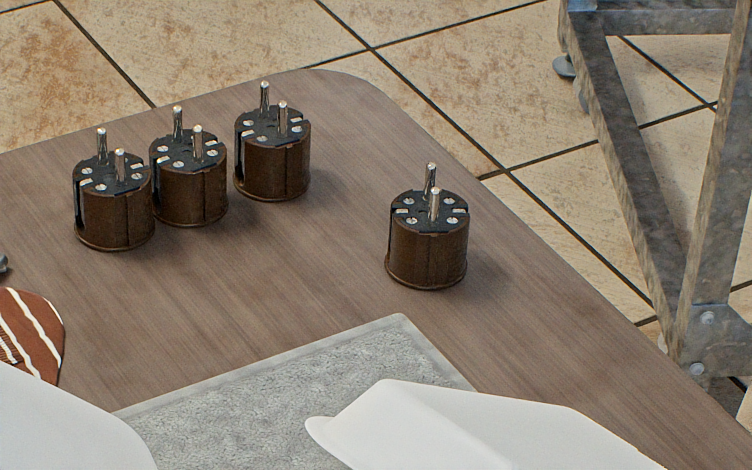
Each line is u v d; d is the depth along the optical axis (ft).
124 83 8.798
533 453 2.644
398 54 9.005
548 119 8.632
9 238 3.892
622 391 3.581
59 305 3.741
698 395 3.576
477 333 3.695
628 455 2.954
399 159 4.105
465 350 3.659
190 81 8.818
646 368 3.628
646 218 7.482
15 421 2.788
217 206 3.923
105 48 9.013
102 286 3.785
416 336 3.665
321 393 3.546
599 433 3.010
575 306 3.758
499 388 3.583
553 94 8.779
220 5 9.300
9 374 2.888
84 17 9.210
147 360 3.628
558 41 8.783
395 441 2.600
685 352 6.928
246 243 3.888
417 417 2.601
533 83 8.842
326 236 3.908
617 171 7.774
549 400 3.560
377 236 3.910
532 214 8.120
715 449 3.471
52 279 3.799
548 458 2.660
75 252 3.861
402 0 9.354
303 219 3.948
